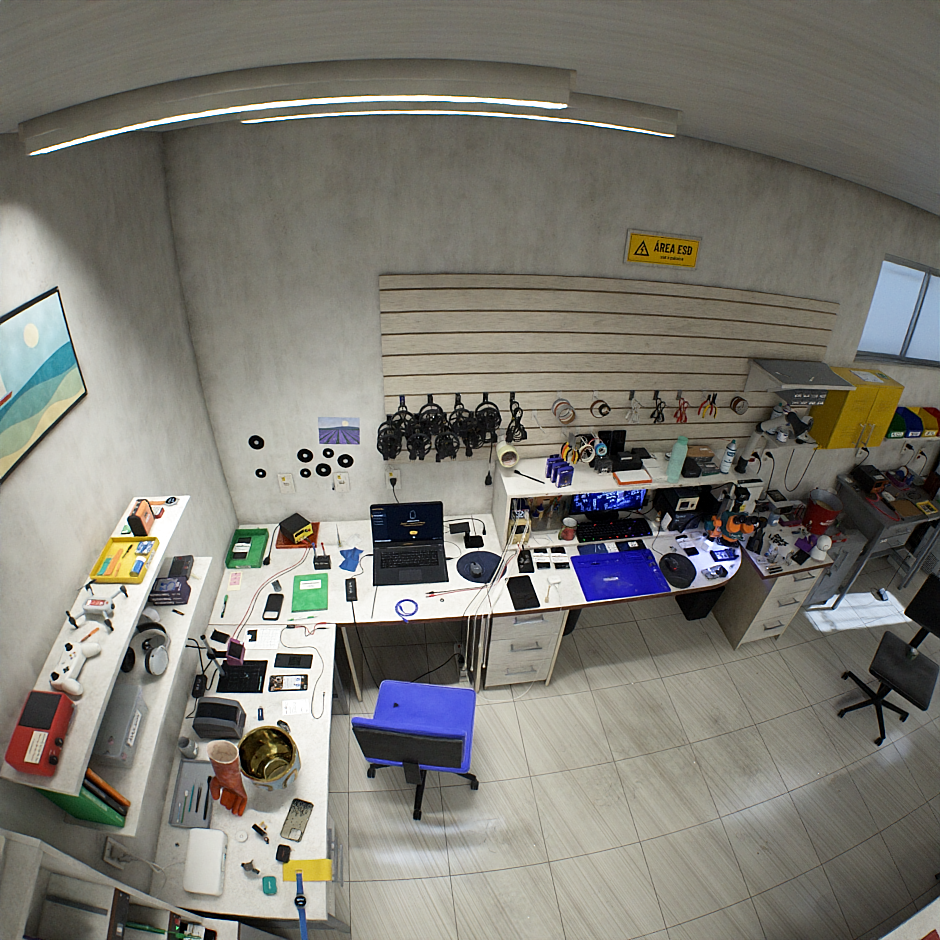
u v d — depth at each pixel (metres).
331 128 1.643
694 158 1.831
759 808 1.955
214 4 0.385
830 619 2.975
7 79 0.406
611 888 1.716
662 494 2.705
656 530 2.642
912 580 3.219
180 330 1.898
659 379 2.415
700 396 2.501
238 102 0.779
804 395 2.403
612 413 2.495
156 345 1.682
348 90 0.802
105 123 0.740
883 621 2.903
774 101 0.746
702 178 1.884
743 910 1.528
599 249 2.038
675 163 1.842
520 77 0.821
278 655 1.939
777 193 1.932
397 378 2.252
